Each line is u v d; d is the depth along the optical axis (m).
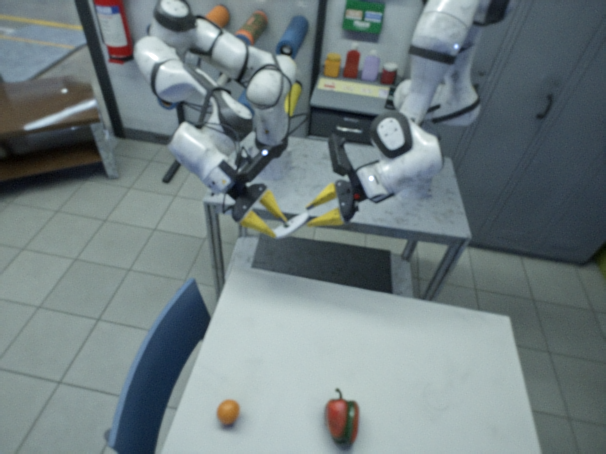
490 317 1.085
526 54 1.527
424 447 0.841
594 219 1.991
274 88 1.138
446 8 0.821
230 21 2.110
